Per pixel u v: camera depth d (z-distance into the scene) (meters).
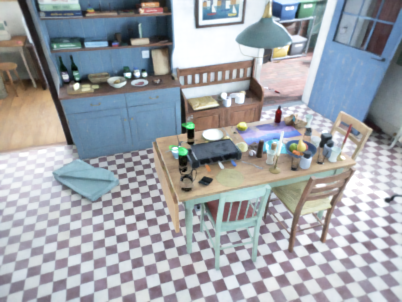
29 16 3.153
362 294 2.428
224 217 2.404
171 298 2.379
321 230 2.906
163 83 3.567
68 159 3.820
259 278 2.509
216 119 4.066
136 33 3.508
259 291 2.423
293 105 4.973
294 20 6.240
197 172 2.426
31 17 3.163
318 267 2.598
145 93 3.494
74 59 3.483
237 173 2.407
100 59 3.558
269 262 2.625
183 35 3.686
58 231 2.915
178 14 3.538
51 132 4.330
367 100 3.937
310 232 2.885
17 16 5.269
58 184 3.446
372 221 3.005
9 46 5.014
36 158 3.840
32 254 2.723
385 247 2.772
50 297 2.415
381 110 4.280
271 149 2.490
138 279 2.506
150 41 3.430
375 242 2.812
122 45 3.323
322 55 4.417
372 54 3.751
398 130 4.088
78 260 2.660
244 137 2.839
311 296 2.402
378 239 2.839
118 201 3.216
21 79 5.805
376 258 2.681
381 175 3.553
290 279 2.507
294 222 2.522
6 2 5.133
